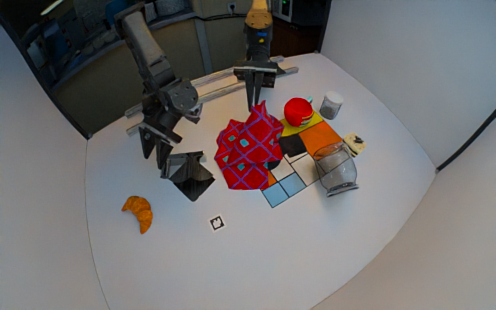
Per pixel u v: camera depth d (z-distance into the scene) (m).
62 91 0.940
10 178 0.151
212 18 1.234
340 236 0.448
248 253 0.441
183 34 1.251
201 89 0.764
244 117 0.667
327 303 0.337
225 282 0.405
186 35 1.272
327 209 0.489
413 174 0.527
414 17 0.292
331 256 0.424
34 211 0.228
